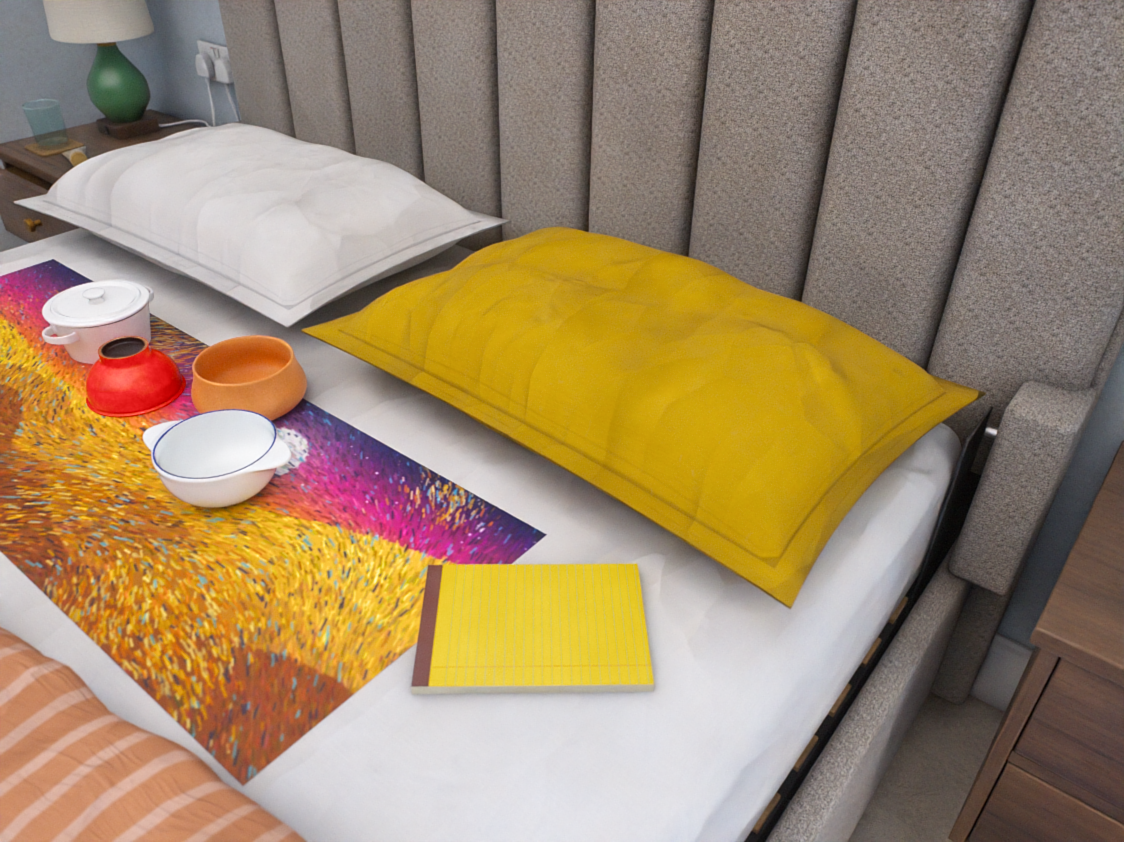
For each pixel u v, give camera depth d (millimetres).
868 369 970
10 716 645
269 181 1334
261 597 851
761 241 1210
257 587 862
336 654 795
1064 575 931
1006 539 1094
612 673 769
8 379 1166
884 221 1089
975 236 1032
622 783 693
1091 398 1037
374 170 1393
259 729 729
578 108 1313
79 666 781
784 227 1179
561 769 703
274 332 1279
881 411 951
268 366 1167
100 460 1025
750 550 809
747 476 825
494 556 901
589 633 805
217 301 1357
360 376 1183
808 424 870
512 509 963
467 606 830
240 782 690
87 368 1191
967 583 1193
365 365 1207
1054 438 1000
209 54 2060
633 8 1175
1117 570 938
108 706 747
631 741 725
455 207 1420
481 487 993
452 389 1031
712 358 921
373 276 1279
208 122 2209
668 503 865
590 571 871
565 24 1254
